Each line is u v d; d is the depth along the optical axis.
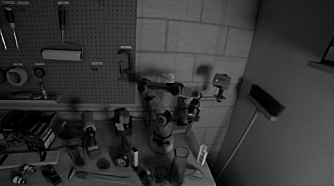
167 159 0.936
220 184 1.486
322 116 0.609
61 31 0.888
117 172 0.827
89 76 1.041
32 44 0.893
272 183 0.860
